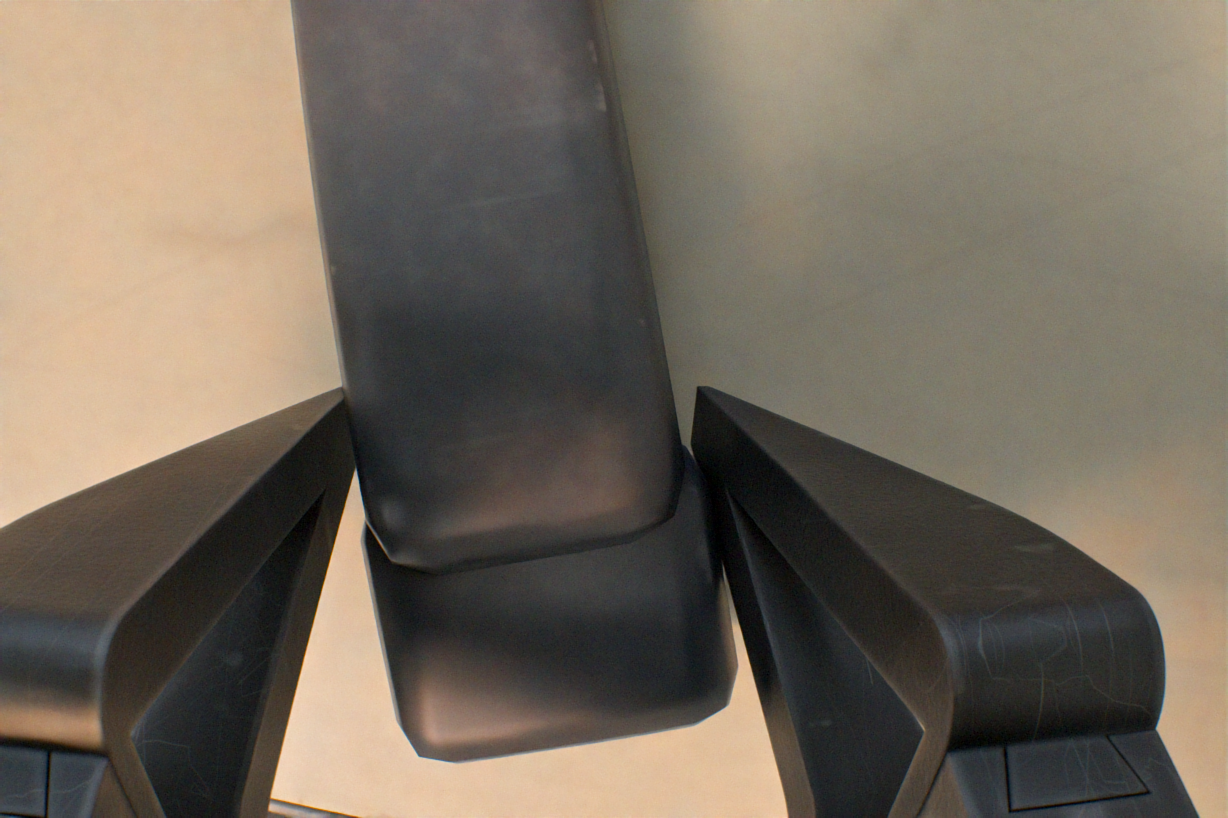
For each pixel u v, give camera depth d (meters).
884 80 0.158
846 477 0.107
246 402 0.157
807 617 0.120
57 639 0.069
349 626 0.157
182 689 0.107
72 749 0.069
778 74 0.157
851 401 0.158
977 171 0.158
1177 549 0.158
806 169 0.158
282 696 0.113
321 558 0.128
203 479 0.100
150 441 0.157
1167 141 0.158
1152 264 0.158
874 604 0.087
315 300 0.157
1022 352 0.158
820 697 0.112
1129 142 0.158
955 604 0.078
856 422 0.158
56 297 0.156
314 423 0.122
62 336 0.157
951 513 0.097
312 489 0.122
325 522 0.129
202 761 0.101
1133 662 0.075
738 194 0.157
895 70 0.158
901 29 0.158
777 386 0.158
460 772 0.157
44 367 0.156
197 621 0.087
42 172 0.156
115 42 0.156
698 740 0.158
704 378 0.157
